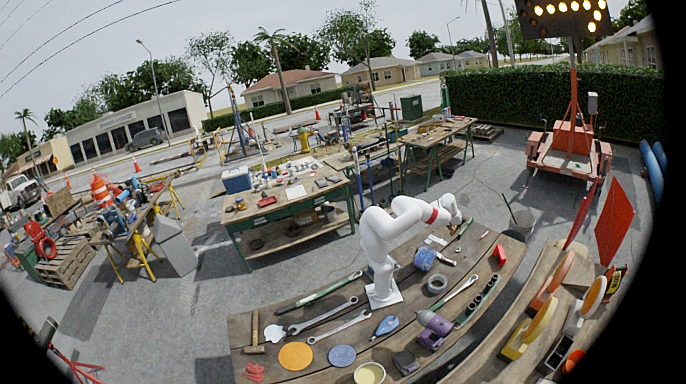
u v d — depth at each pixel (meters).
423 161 3.303
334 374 0.450
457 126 3.141
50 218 1.554
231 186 2.596
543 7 1.306
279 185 2.513
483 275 0.704
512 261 0.671
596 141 1.250
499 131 3.902
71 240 1.641
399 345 0.529
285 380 0.432
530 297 0.376
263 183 2.822
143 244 1.921
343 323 0.730
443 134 2.932
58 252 1.179
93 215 2.693
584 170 1.061
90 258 1.753
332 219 2.446
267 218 2.019
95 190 3.616
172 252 1.871
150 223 2.726
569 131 1.509
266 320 0.793
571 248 0.604
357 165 2.552
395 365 0.431
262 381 0.417
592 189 0.406
